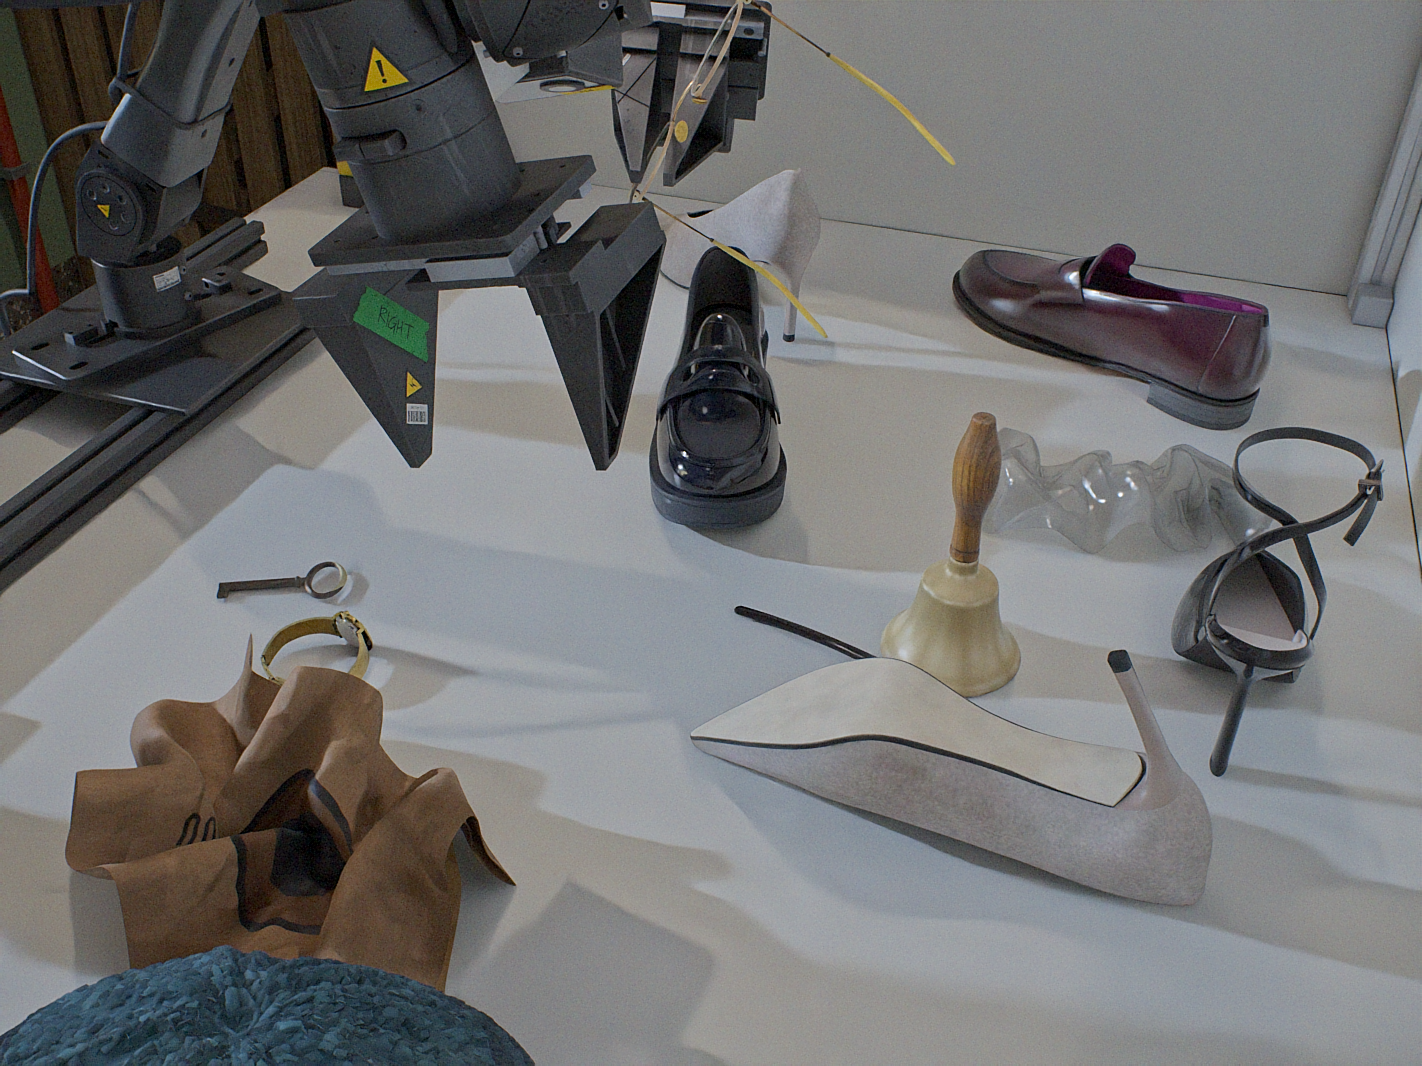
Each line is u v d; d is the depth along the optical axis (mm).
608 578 876
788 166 1341
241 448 992
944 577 786
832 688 704
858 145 1307
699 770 740
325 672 682
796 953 644
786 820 712
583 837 699
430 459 985
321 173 1434
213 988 440
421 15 500
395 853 633
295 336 1106
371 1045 432
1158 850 637
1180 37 1167
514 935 649
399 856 632
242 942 639
